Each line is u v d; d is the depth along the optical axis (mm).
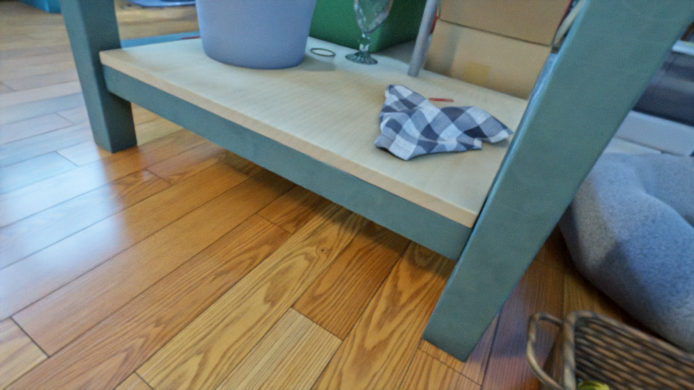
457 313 421
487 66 754
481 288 389
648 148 935
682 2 225
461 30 750
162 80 553
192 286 486
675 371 399
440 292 543
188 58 649
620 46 248
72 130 767
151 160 718
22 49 1113
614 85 258
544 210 320
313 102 559
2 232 514
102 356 393
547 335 505
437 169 439
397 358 443
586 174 292
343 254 580
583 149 285
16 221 535
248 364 410
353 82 670
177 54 659
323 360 428
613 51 251
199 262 522
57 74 996
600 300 578
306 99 565
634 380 421
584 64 262
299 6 617
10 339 394
